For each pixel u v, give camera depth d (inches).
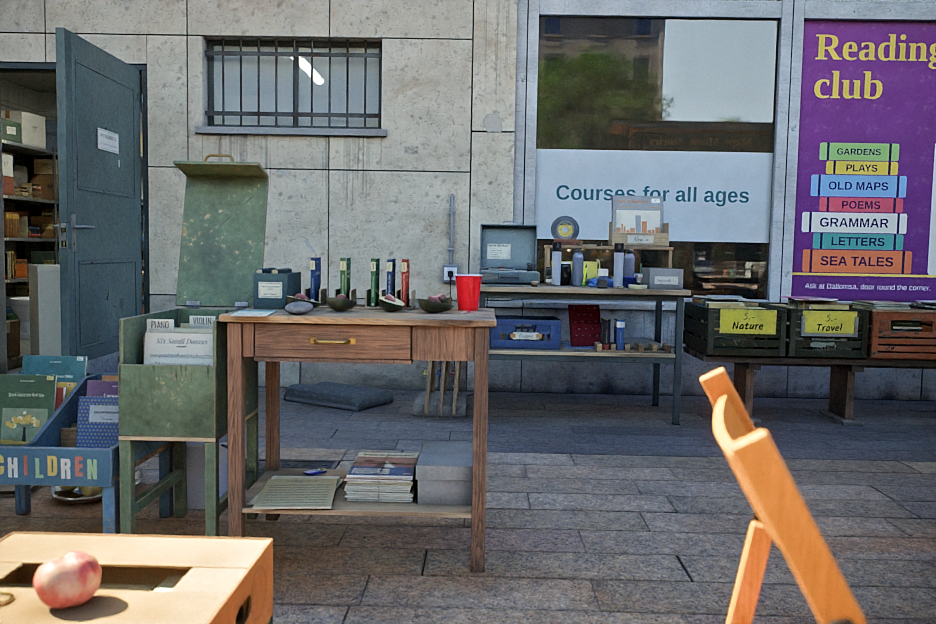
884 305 189.81
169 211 220.34
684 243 371.13
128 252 211.97
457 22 215.46
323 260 220.61
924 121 224.94
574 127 368.12
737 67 365.04
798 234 227.74
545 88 367.06
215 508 97.48
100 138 193.55
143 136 219.40
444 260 220.10
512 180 218.25
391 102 217.25
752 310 181.16
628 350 184.33
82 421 105.00
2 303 233.07
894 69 224.04
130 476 97.40
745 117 365.43
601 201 227.96
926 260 227.70
